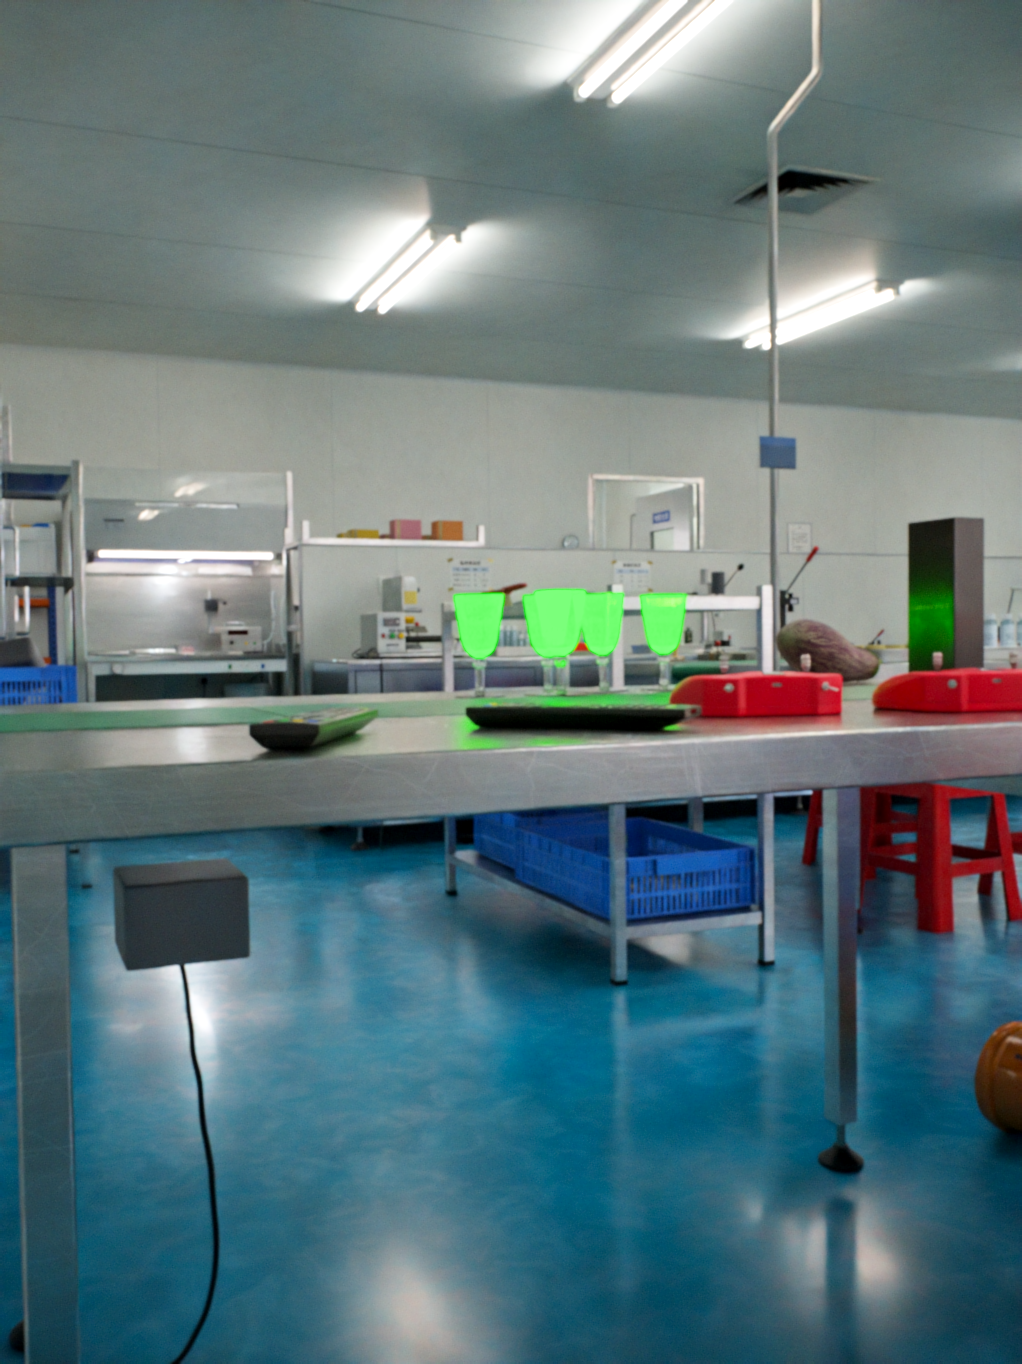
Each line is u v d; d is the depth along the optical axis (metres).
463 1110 2.190
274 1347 1.458
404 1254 1.676
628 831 3.711
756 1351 1.435
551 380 8.799
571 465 9.011
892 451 10.134
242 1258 1.671
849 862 1.914
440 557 5.788
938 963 3.131
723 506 9.522
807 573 6.595
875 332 7.550
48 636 7.613
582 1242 1.702
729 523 9.548
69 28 3.715
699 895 3.109
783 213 5.417
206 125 4.419
